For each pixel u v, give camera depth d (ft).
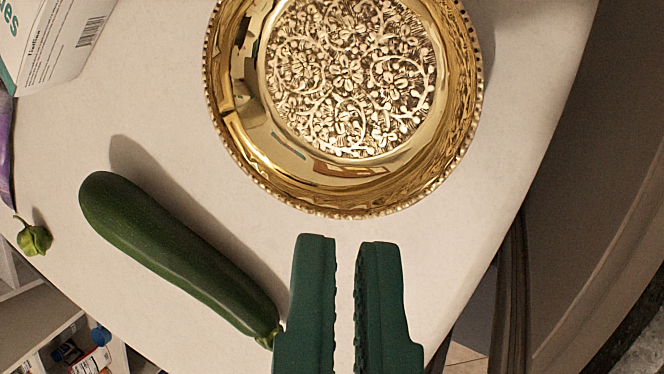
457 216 0.764
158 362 1.420
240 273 0.978
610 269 0.869
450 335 1.781
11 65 0.789
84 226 1.277
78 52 0.919
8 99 1.143
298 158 0.824
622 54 1.134
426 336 0.895
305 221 0.903
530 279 1.469
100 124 1.056
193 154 0.956
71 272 1.453
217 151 0.925
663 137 0.732
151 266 0.952
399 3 0.652
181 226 0.982
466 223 0.761
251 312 0.934
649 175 0.780
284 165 0.817
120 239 0.933
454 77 0.648
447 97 0.674
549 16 0.562
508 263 1.943
